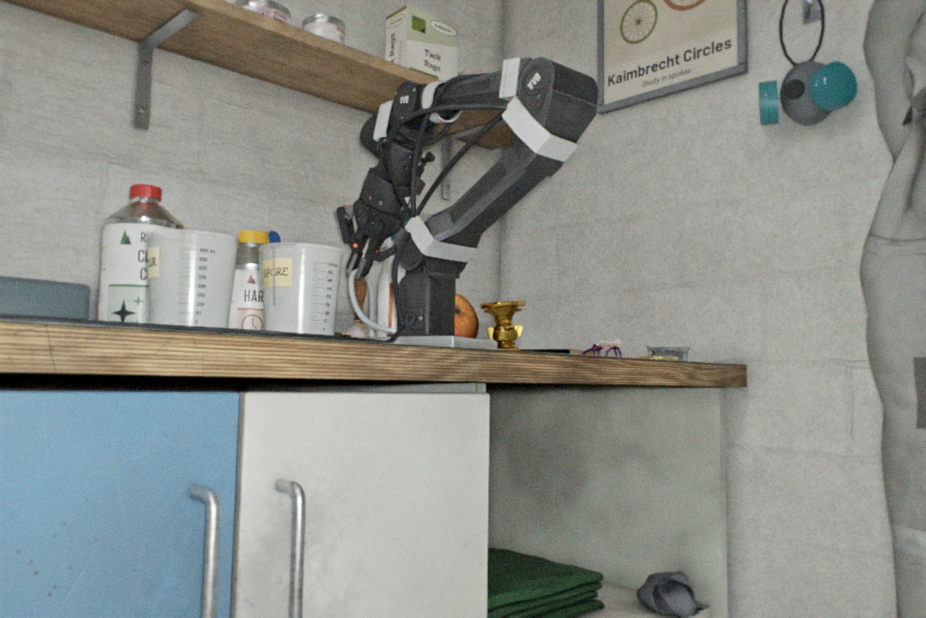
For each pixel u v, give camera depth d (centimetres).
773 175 139.4
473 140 97.1
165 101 132.1
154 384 126.9
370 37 163.0
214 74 138.5
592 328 165.3
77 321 67.8
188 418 69.6
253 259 103.7
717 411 137.4
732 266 143.7
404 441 86.2
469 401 93.2
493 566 134.5
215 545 66.4
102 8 117.3
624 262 160.8
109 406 65.1
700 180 149.7
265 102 145.2
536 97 91.5
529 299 178.6
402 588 84.8
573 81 92.1
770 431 136.2
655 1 159.1
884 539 122.0
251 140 142.8
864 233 127.6
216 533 66.5
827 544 128.0
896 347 113.4
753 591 136.2
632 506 148.2
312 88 147.9
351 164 157.8
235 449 72.5
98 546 63.9
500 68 189.8
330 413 79.8
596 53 170.2
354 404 81.9
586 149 170.1
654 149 157.7
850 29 131.7
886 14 116.7
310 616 76.9
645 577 145.1
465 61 181.7
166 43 129.1
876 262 115.6
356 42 160.4
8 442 59.9
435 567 88.2
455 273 110.2
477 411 94.0
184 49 131.4
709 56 149.4
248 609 72.5
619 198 162.9
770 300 138.0
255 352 73.1
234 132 140.5
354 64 136.4
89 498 63.6
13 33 116.8
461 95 105.1
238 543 72.4
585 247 168.3
